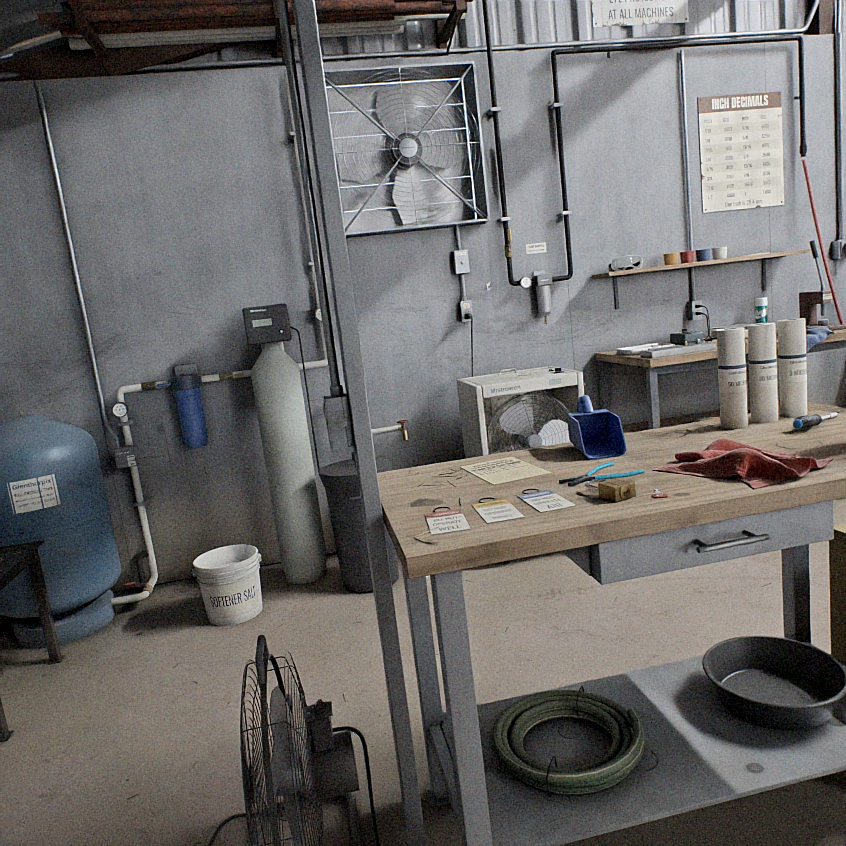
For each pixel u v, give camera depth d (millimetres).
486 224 3502
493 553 1124
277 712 1553
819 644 2242
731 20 3710
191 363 3332
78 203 3137
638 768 1465
